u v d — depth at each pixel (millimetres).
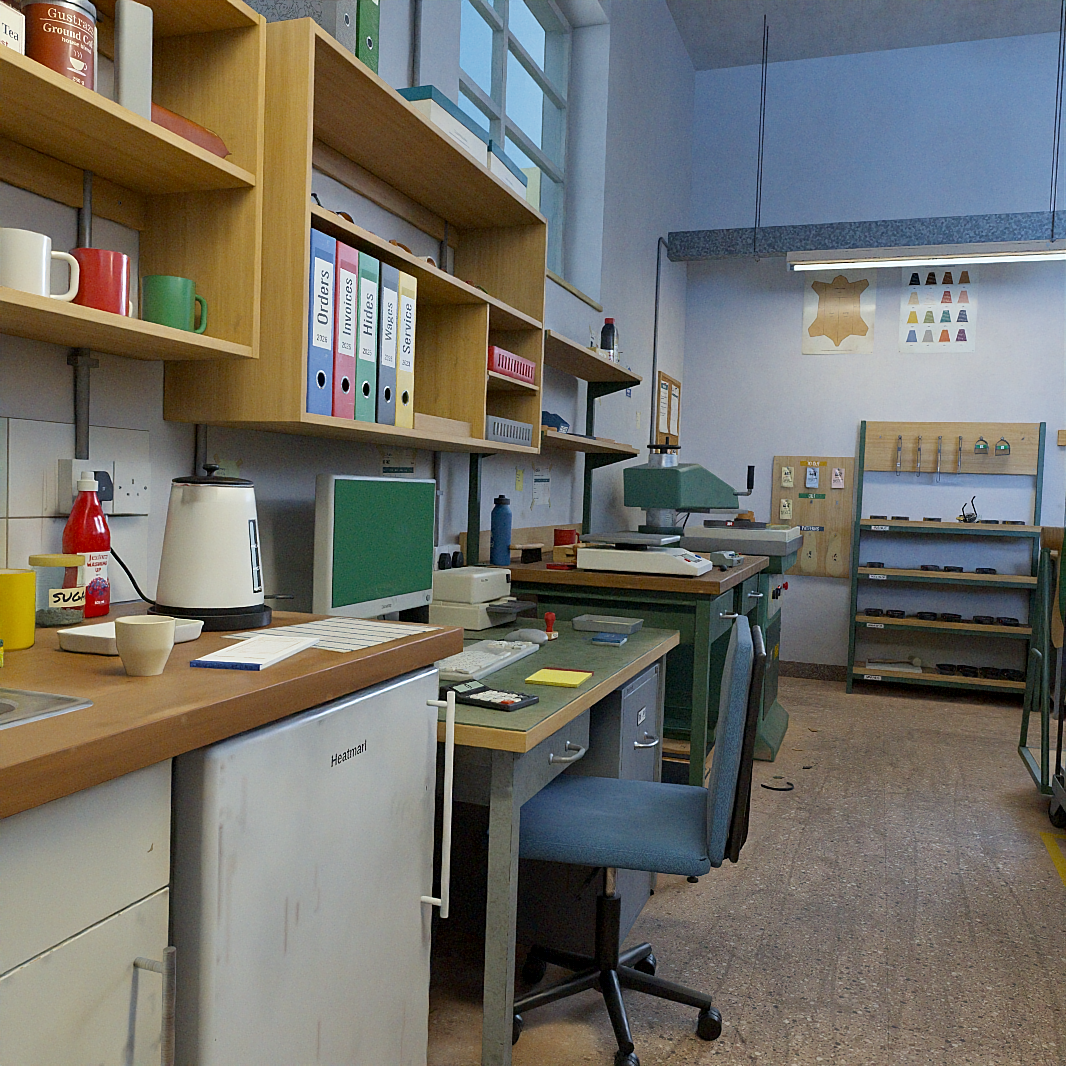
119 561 1629
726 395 6216
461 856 2460
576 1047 1976
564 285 3878
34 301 1206
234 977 1046
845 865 3009
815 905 2706
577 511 4243
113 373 1656
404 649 1355
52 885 836
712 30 5664
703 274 6240
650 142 5175
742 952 2412
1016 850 3191
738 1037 2033
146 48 1386
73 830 855
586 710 2002
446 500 2954
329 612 1997
